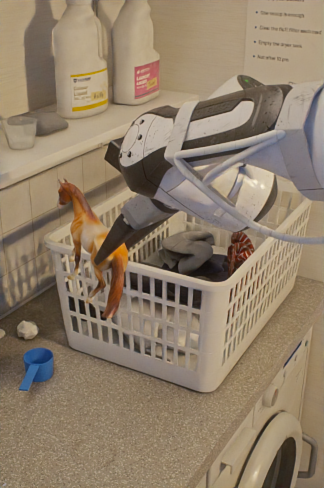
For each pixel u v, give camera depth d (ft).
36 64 4.725
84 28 4.368
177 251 5.086
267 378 4.420
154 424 3.939
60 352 4.601
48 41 4.778
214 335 3.953
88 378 4.337
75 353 4.592
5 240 4.835
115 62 4.832
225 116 1.937
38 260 5.232
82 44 4.388
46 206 5.161
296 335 4.831
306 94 1.751
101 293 5.010
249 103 1.877
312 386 6.097
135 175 2.269
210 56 5.386
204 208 2.363
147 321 4.516
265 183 2.379
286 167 1.818
